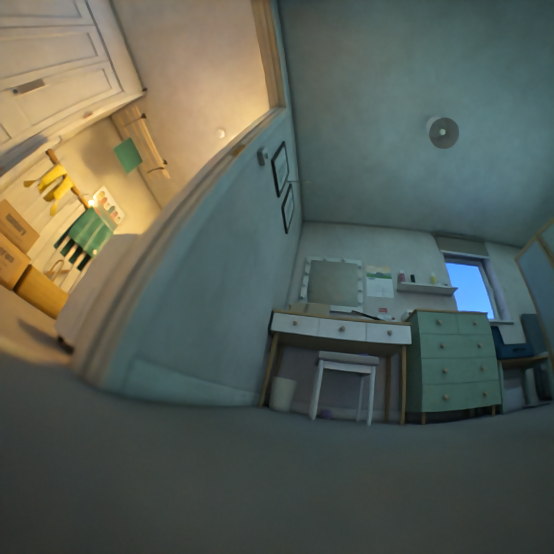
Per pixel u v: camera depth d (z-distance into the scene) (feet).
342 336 4.531
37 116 2.057
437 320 4.288
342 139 5.867
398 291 6.489
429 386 3.432
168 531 0.173
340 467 0.816
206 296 2.243
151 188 9.172
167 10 2.618
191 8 2.680
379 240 7.993
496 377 3.000
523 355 2.975
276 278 5.374
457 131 3.694
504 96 2.650
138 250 1.475
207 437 0.956
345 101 4.808
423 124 4.599
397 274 6.899
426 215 7.300
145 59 3.923
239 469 0.625
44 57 1.511
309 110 5.300
